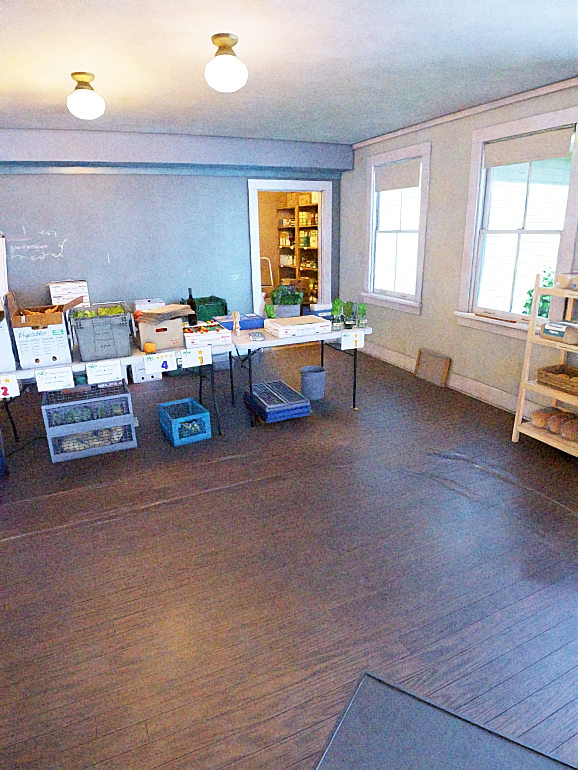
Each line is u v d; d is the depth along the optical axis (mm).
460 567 2140
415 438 3491
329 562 2202
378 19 2148
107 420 3297
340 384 4751
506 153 3564
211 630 1828
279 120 4180
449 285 4388
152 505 2698
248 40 2374
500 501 2653
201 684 1598
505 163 3585
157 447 3436
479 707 1486
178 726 1452
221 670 1652
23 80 2811
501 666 1630
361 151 5333
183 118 3999
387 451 3298
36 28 2102
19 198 4474
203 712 1498
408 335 5082
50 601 1978
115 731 1434
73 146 4275
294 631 1817
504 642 1729
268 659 1694
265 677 1622
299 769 1321
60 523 2534
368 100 3565
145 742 1401
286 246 9019
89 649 1740
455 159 4059
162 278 5290
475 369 4248
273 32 2282
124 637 1796
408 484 2864
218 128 4439
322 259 6100
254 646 1751
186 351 3227
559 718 1432
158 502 2728
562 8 1992
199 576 2126
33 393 4682
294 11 2057
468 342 4277
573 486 2778
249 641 1774
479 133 3748
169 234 5180
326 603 1954
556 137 3163
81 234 4806
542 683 1556
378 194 5292
